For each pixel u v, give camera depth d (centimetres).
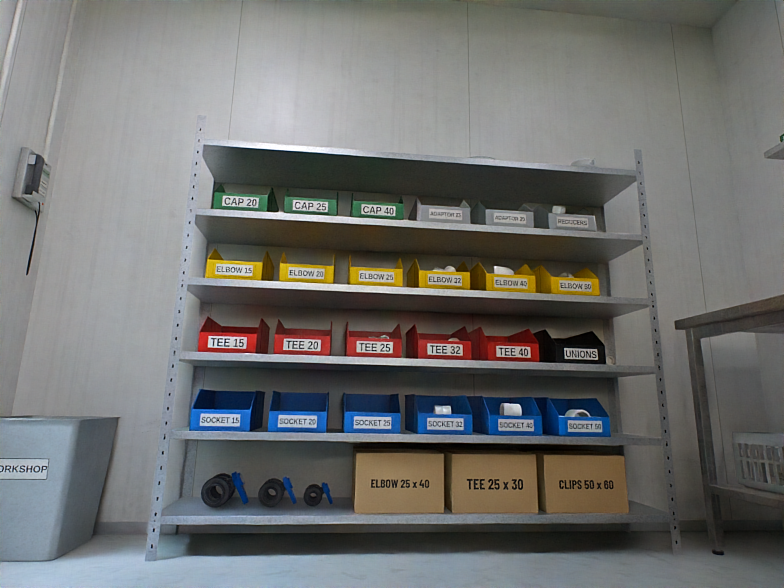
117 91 242.0
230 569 160.6
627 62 279.3
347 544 192.0
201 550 180.4
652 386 239.1
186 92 245.9
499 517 182.7
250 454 212.6
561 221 212.7
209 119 244.1
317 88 254.3
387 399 222.1
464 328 206.9
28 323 214.3
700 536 215.7
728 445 236.9
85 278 221.0
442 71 264.7
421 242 222.7
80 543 182.9
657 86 278.0
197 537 197.4
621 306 212.4
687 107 277.1
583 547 194.7
